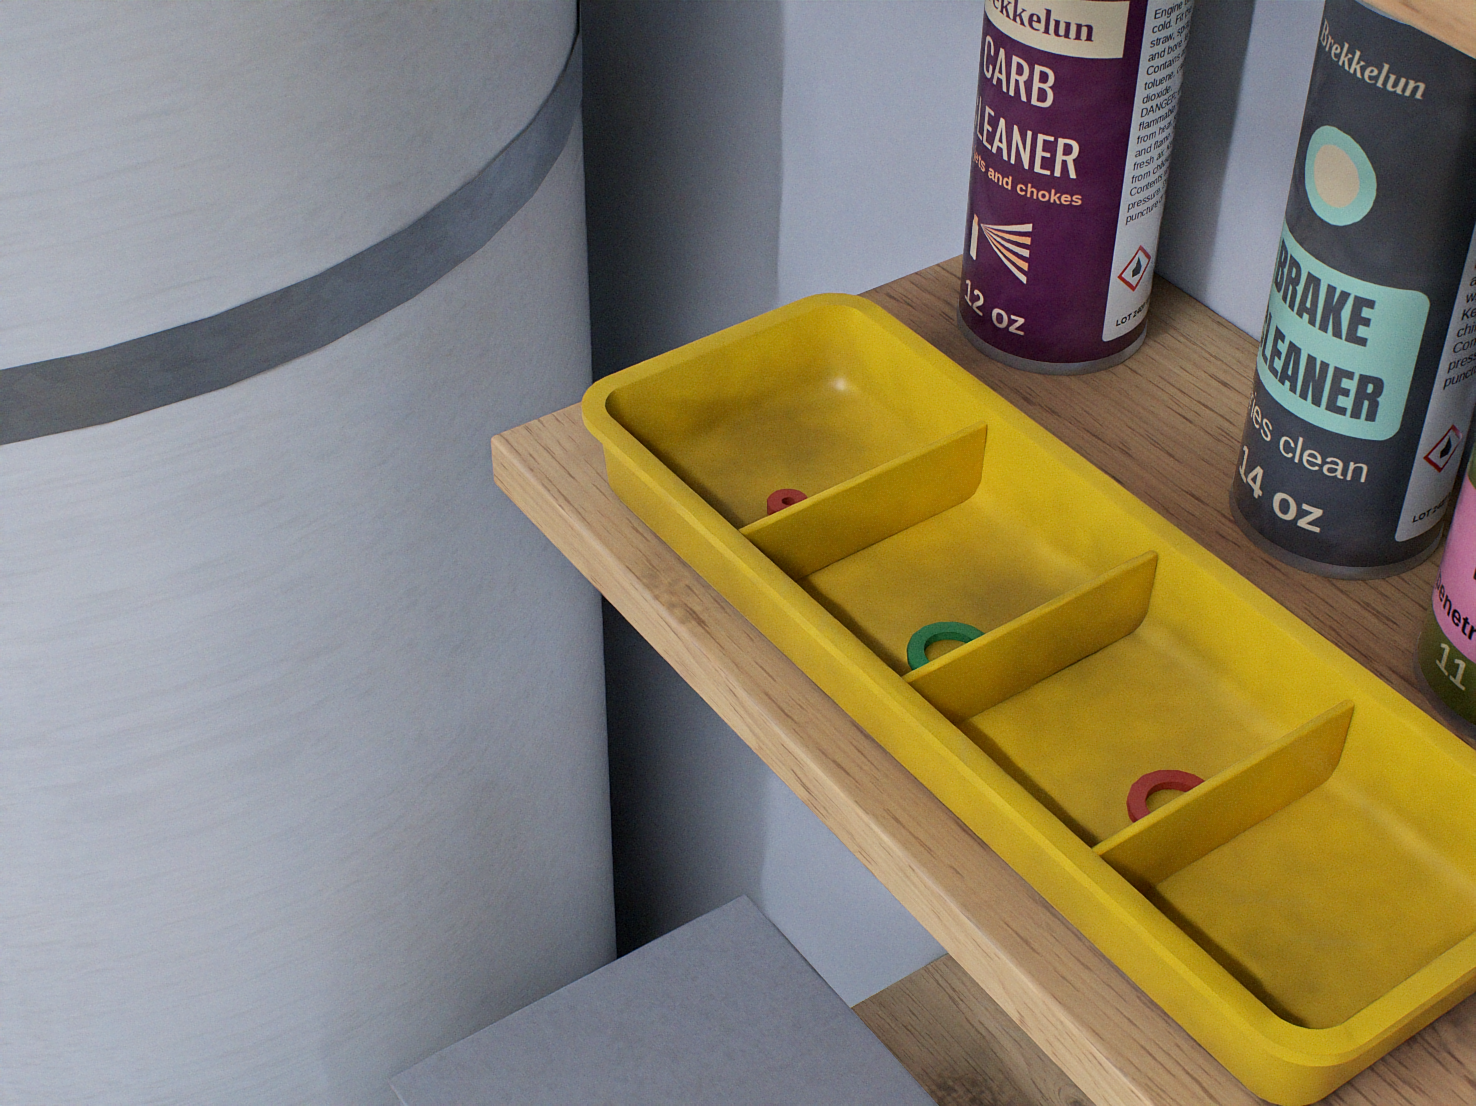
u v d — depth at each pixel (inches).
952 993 42.26
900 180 36.07
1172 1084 20.73
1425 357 24.22
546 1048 31.46
